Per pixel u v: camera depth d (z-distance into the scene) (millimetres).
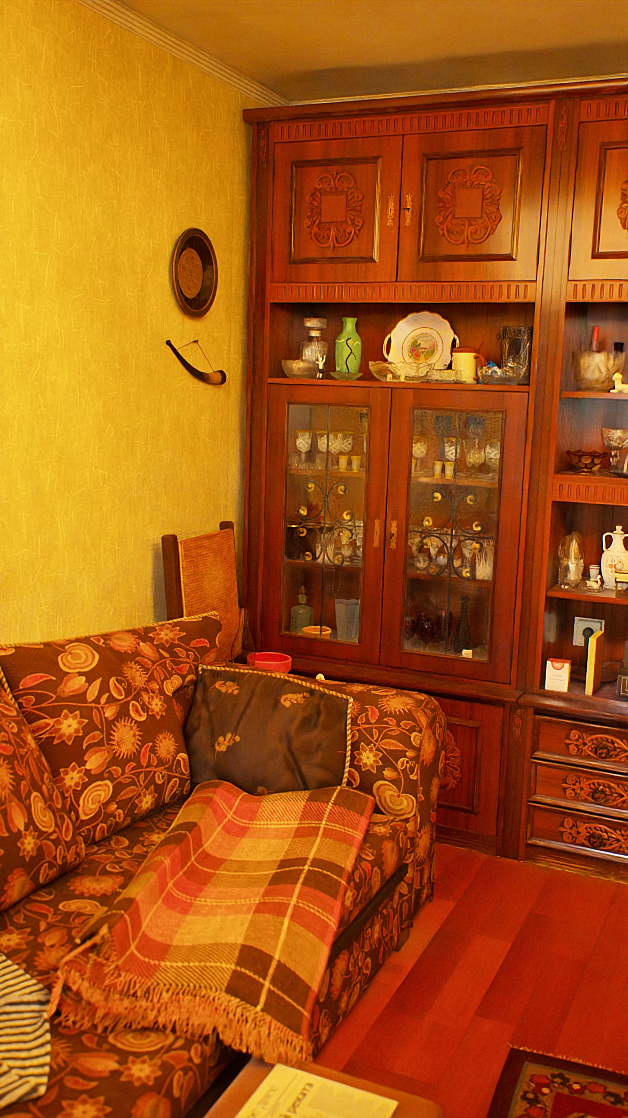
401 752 2752
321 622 3746
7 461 2745
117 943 1868
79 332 2965
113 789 2517
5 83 2621
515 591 3442
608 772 3316
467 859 3488
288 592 4016
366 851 2522
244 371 3847
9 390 2728
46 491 2898
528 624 3448
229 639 3601
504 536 3433
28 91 2697
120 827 2543
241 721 2683
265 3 2914
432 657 3585
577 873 3412
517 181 3273
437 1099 2320
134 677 2657
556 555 3507
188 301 3439
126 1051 1746
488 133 3298
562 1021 2620
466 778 3520
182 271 3388
